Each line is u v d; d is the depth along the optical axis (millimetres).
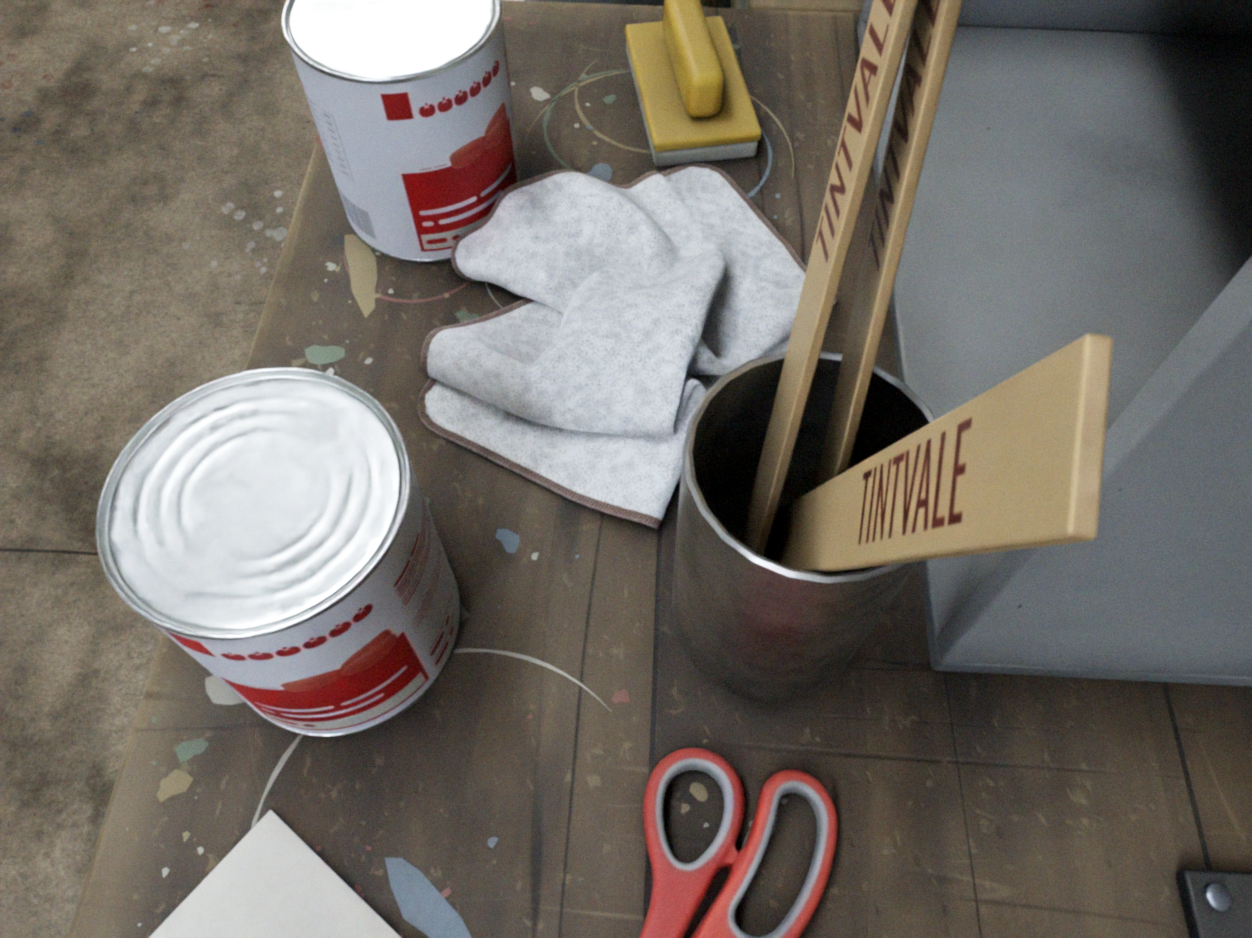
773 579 289
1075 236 514
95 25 2052
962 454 168
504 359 442
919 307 488
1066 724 392
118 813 372
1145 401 238
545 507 442
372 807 374
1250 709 395
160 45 2019
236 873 359
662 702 396
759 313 488
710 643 366
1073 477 124
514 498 444
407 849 366
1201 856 366
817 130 573
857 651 407
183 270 1700
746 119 548
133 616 1368
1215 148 550
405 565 322
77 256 1716
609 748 386
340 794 376
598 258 500
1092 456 124
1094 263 504
